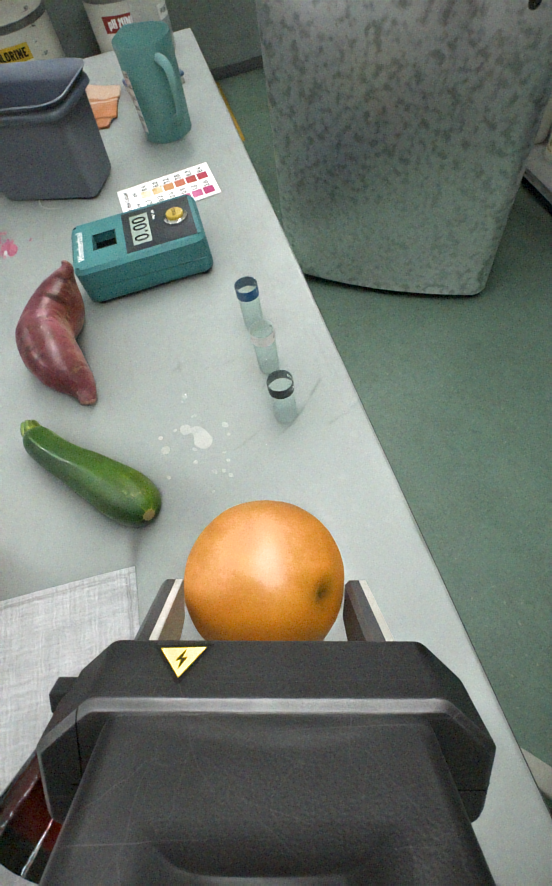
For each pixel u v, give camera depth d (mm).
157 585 415
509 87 1086
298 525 184
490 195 1312
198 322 566
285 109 1304
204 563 180
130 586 417
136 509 401
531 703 1064
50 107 600
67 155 662
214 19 2496
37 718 374
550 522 1254
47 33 2094
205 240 570
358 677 121
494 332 1583
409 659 128
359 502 426
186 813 89
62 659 394
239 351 535
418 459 1397
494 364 1521
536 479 1316
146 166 751
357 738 106
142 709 112
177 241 559
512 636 1135
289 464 455
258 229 636
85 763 117
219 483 456
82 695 118
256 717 111
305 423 476
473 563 1230
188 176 718
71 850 83
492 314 1622
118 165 764
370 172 1346
